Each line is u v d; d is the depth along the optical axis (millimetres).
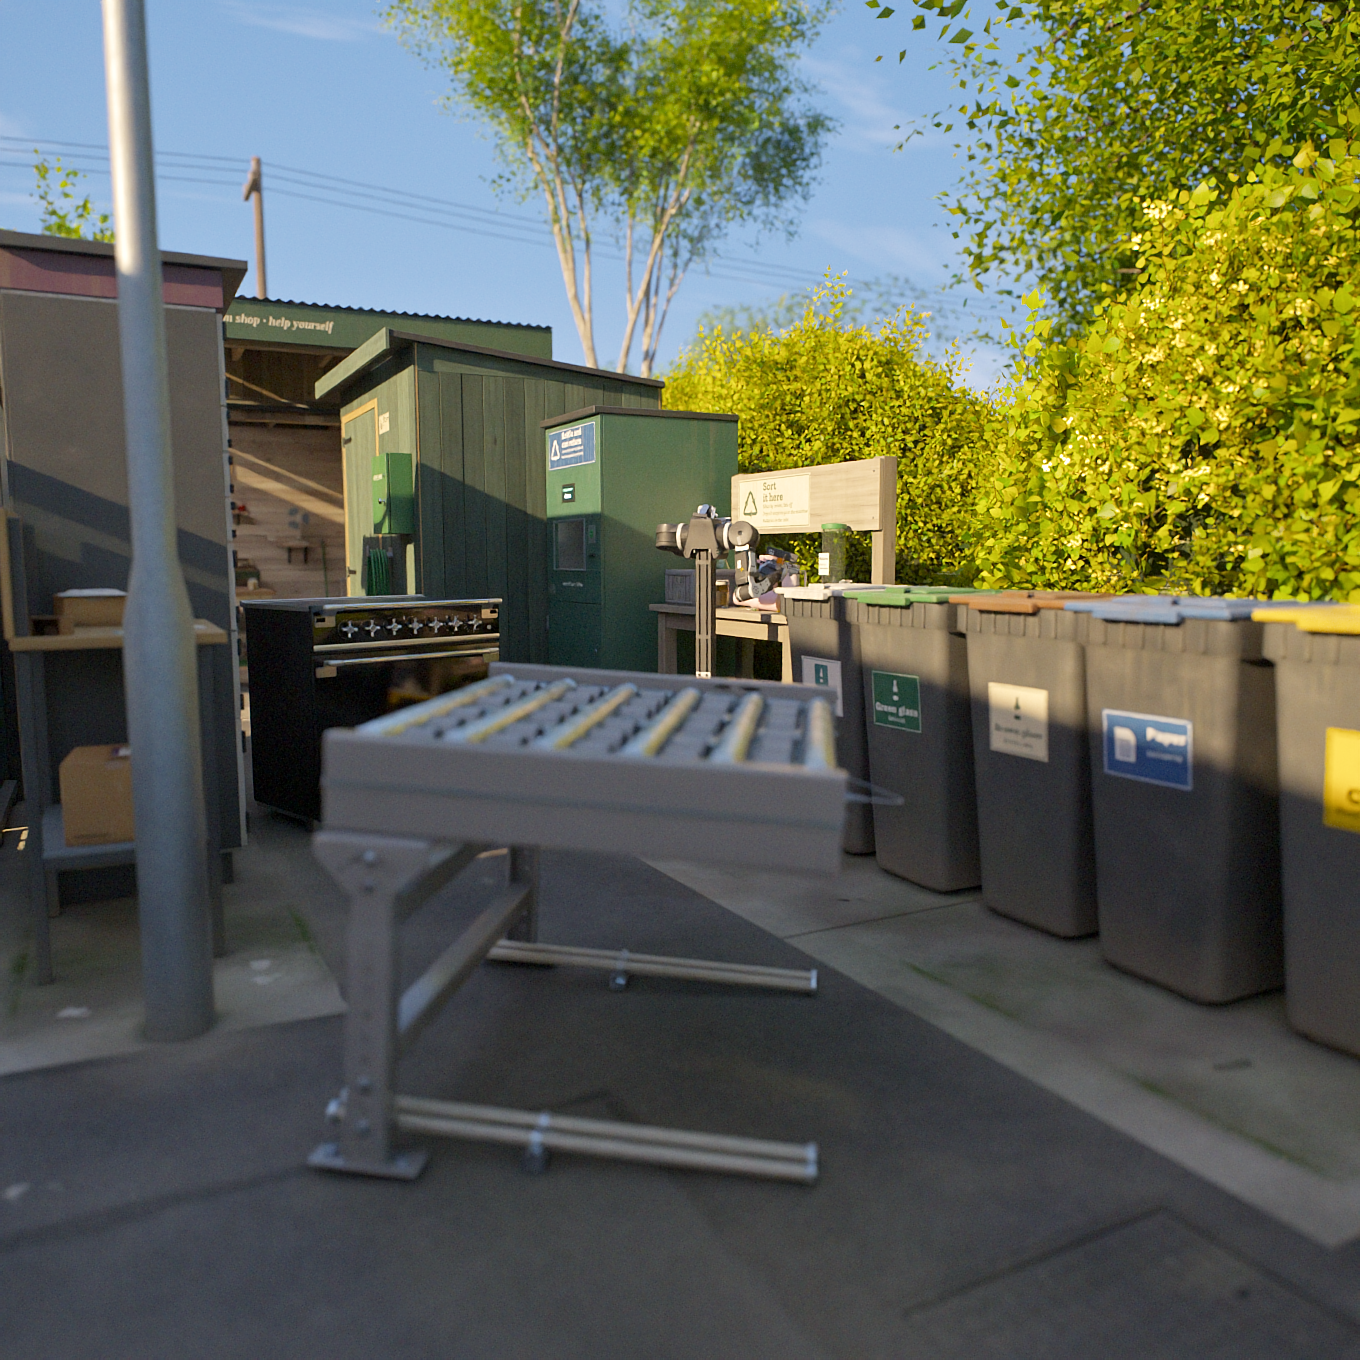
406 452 5868
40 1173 1955
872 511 4482
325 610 4176
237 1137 2074
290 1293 1635
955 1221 1806
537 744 1897
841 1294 1628
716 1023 2572
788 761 1880
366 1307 1604
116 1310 1599
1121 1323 1566
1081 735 2980
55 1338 1542
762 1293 1631
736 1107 2180
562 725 2072
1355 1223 1798
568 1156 2005
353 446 7044
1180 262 3980
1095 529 4250
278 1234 1777
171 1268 1693
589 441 5348
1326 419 3430
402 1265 1699
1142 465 3895
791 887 3621
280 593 11328
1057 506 4206
